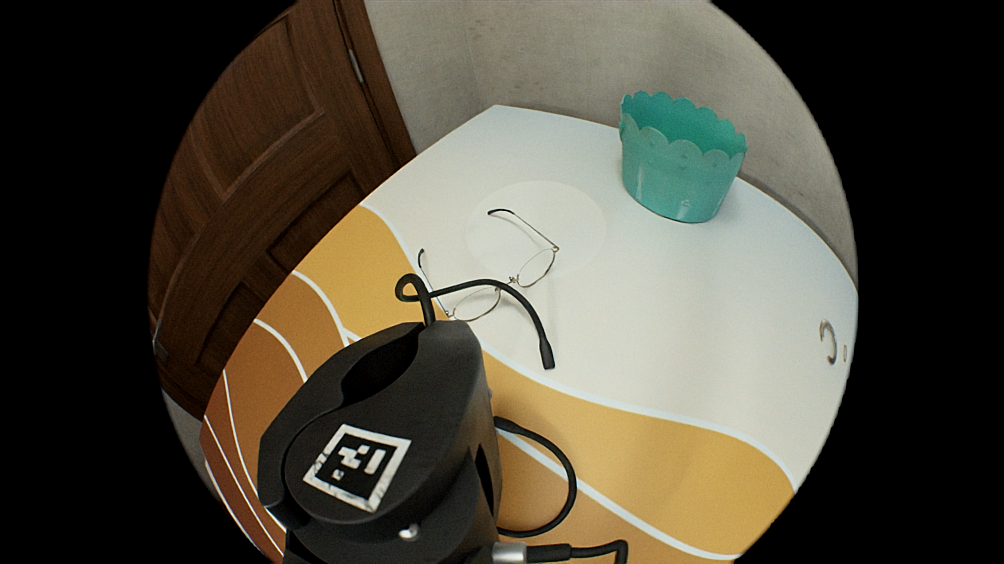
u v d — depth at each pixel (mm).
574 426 242
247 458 239
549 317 305
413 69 628
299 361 318
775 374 215
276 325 357
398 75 607
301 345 331
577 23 482
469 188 443
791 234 308
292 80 391
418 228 410
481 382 99
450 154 514
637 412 238
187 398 358
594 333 288
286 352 328
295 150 503
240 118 329
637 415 236
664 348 265
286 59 334
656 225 352
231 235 447
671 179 303
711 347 254
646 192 349
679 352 260
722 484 174
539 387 267
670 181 306
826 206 315
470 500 61
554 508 203
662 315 285
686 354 257
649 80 512
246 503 191
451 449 66
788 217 327
